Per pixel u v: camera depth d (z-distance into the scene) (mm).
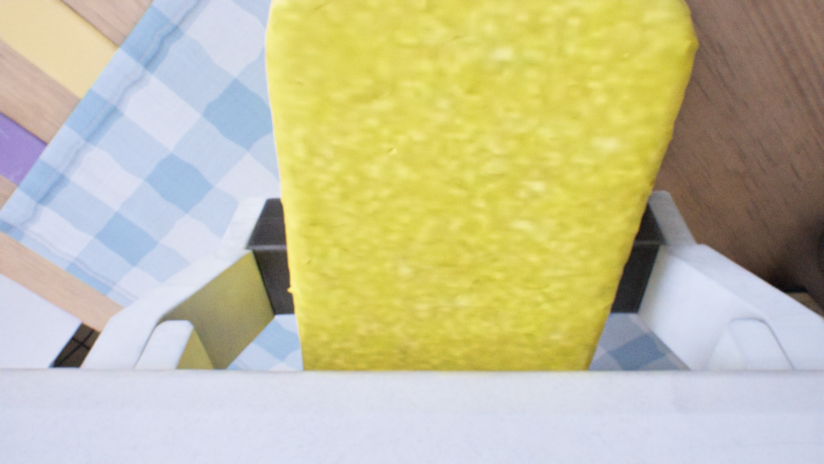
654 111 64
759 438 54
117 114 176
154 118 177
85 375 64
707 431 54
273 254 94
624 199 71
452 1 57
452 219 73
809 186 189
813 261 208
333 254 77
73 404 60
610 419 56
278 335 236
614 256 77
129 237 206
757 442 53
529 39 59
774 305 77
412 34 59
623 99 63
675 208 96
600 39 59
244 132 180
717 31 159
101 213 200
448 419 57
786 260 208
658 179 188
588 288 80
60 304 229
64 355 1612
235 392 61
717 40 160
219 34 161
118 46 165
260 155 185
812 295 218
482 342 87
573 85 62
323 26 59
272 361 246
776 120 175
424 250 77
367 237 76
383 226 74
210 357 92
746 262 209
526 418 56
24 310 1269
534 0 57
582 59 60
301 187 71
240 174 189
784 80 167
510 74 62
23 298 1283
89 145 184
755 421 55
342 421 57
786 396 57
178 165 187
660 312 94
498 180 70
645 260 92
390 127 66
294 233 76
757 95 170
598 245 75
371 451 55
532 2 57
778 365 69
